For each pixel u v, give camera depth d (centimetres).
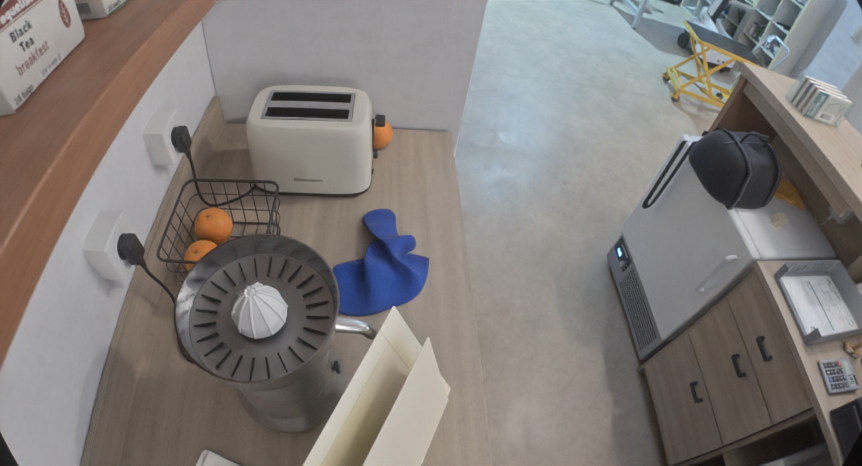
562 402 161.6
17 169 20.4
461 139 259.2
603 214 233.6
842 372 83.2
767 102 122.4
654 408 162.0
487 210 223.9
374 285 77.6
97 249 50.5
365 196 95.4
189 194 86.1
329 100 88.4
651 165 270.9
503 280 196.9
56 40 26.8
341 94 87.4
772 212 127.4
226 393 63.7
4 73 21.7
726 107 142.1
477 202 226.7
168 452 55.4
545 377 168.1
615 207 238.8
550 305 191.0
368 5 87.1
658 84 354.7
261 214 88.4
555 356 174.8
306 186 90.1
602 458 147.2
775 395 95.2
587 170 256.7
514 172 246.0
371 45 95.0
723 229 126.3
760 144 120.1
